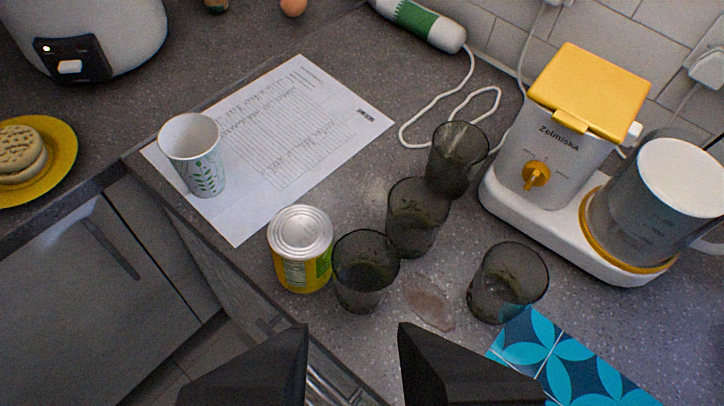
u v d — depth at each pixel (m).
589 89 0.518
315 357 0.770
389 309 0.582
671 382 0.556
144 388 1.333
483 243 0.645
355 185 0.683
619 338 0.583
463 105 0.786
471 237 0.649
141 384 1.338
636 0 0.629
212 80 0.780
